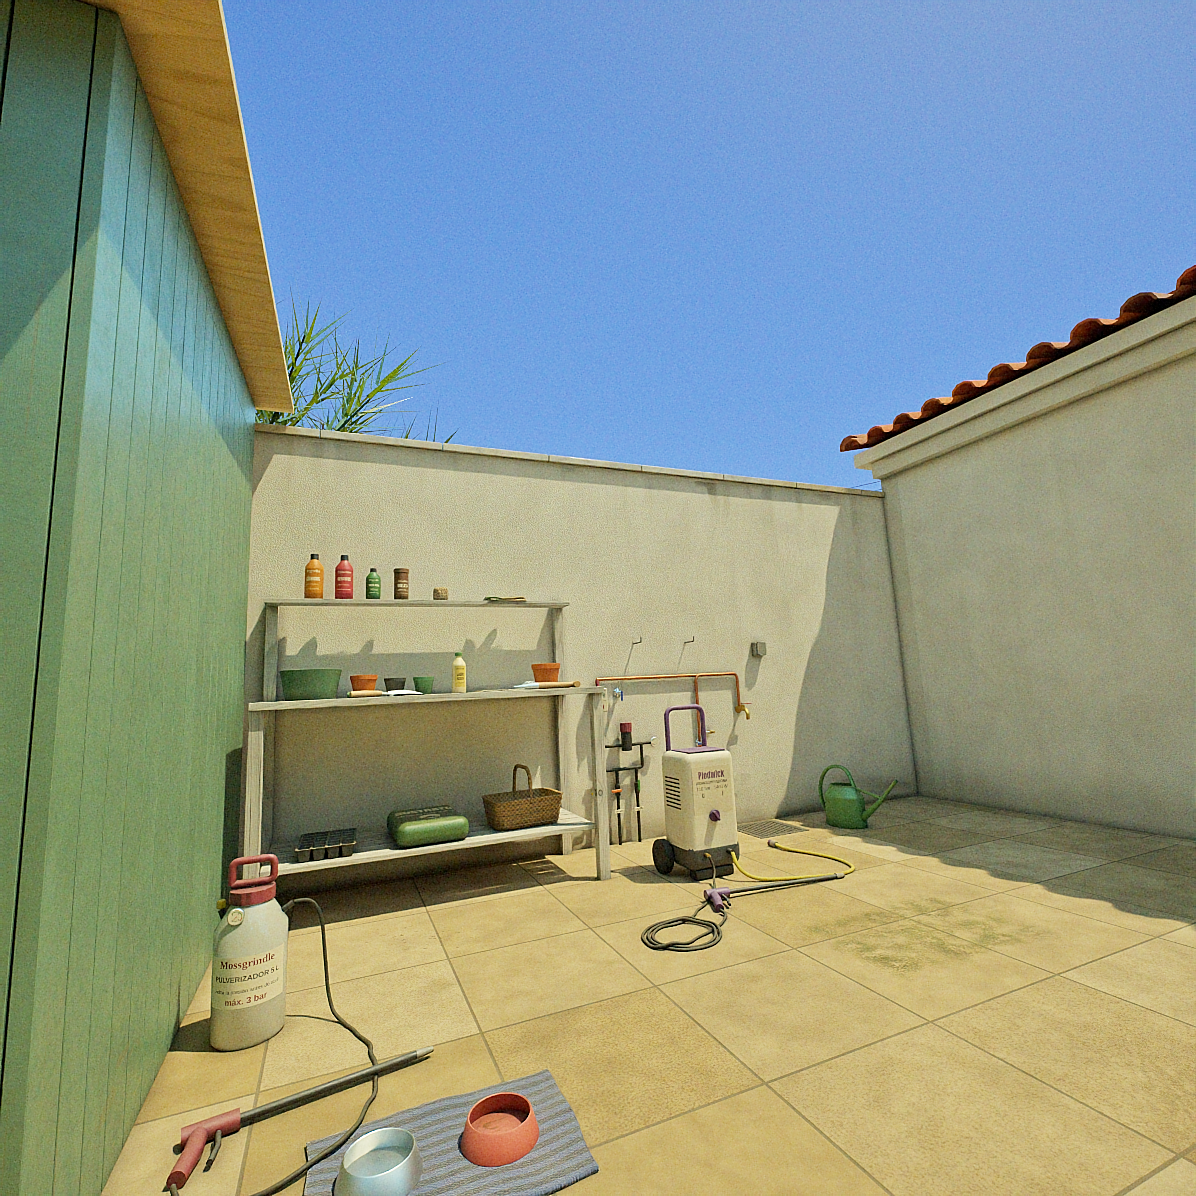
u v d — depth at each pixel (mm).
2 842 845
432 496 3304
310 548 3024
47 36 1021
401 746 3048
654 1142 1166
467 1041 1538
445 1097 1312
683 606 3817
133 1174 1146
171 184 1430
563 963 1951
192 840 1772
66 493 937
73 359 967
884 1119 1196
